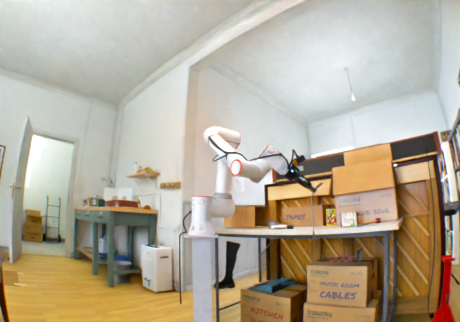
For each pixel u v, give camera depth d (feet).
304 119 17.745
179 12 7.945
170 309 5.689
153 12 7.817
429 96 12.427
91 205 10.377
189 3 7.554
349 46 9.584
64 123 12.160
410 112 13.276
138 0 7.160
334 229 3.388
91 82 12.006
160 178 9.631
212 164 9.871
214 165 9.948
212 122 10.366
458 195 6.160
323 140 17.433
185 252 7.862
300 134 17.315
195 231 4.026
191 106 9.544
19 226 8.631
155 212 9.094
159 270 7.299
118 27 8.331
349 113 16.270
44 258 9.248
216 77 11.184
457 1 4.127
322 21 8.289
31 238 13.092
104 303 5.430
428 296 3.303
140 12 7.734
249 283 8.629
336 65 11.084
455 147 6.036
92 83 12.116
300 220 4.820
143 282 7.589
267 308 4.414
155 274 7.176
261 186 12.215
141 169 10.423
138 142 11.751
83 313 4.439
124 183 12.041
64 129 12.115
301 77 12.321
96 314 4.573
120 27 8.349
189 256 7.998
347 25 8.331
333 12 7.756
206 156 9.702
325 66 11.235
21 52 8.404
